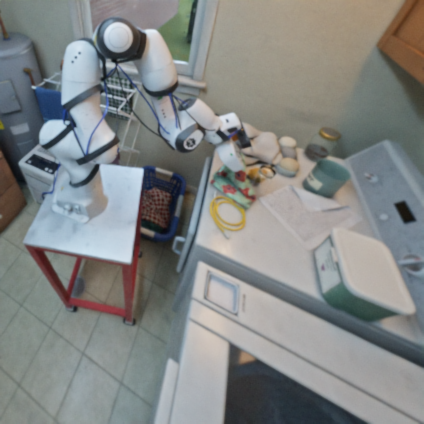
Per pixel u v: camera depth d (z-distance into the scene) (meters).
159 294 1.373
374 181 0.870
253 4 1.020
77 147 0.625
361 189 0.905
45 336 1.232
